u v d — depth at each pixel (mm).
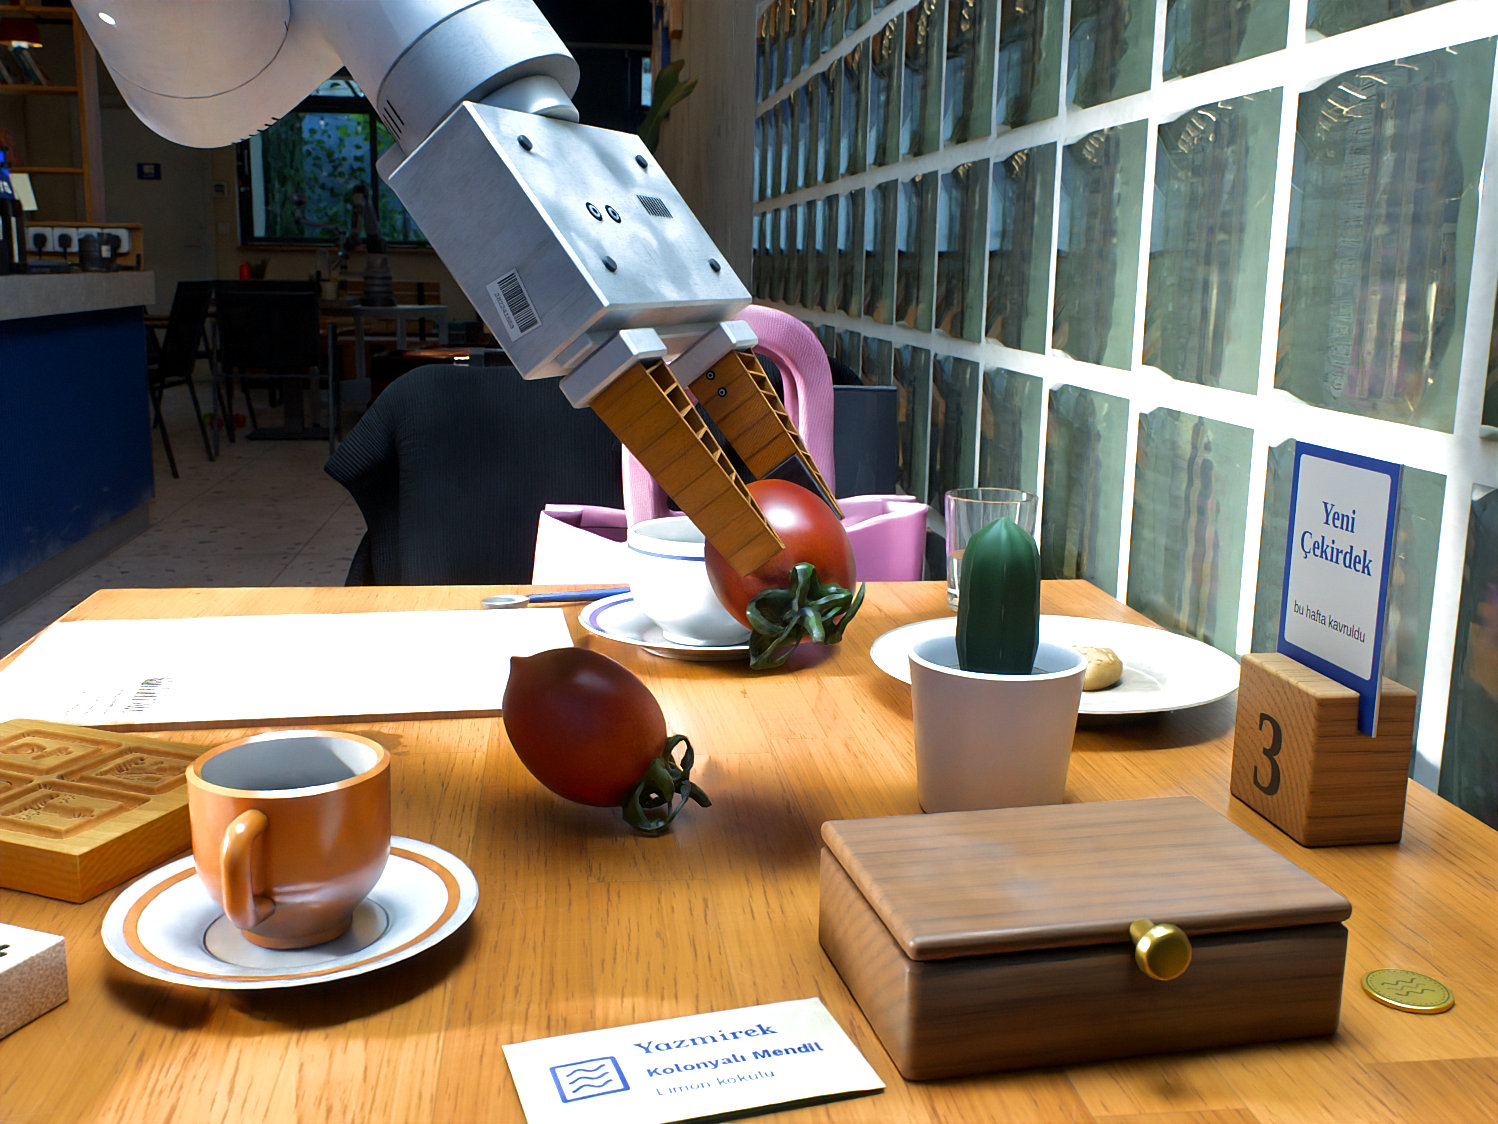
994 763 570
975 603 579
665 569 809
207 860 447
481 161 504
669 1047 410
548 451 1437
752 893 520
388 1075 401
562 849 556
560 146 547
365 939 469
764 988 452
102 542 4768
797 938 486
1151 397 1049
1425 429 716
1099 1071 409
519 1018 432
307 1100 388
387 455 1459
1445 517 701
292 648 819
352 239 8103
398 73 545
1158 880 434
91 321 4614
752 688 771
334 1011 434
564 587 1002
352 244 8116
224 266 10995
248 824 426
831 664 820
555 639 848
